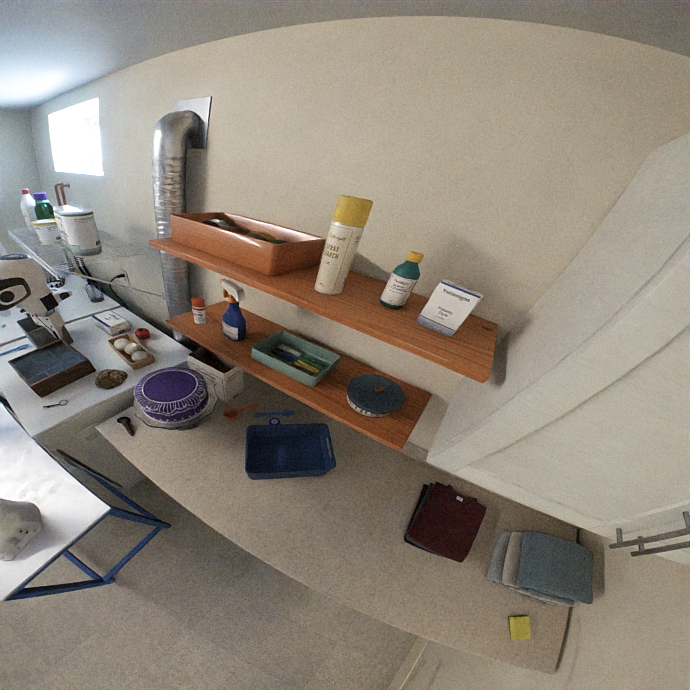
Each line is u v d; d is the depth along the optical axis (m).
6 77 0.471
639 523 0.288
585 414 0.269
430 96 0.358
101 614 0.672
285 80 0.437
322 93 0.429
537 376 0.292
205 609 0.828
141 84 0.589
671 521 0.254
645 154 0.262
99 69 0.556
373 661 0.703
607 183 0.317
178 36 0.387
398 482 0.859
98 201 1.102
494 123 0.344
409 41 0.302
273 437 0.927
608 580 0.485
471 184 0.425
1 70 0.406
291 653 0.708
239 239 0.504
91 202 1.146
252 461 0.829
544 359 0.303
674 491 0.242
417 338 0.423
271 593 0.960
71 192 1.219
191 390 0.762
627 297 0.202
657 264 0.176
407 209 0.509
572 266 0.395
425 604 0.509
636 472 0.264
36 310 0.518
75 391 0.835
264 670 0.616
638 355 0.204
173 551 1.041
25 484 0.601
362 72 0.372
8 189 1.275
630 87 0.212
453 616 0.479
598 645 0.314
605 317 0.223
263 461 0.837
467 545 0.638
